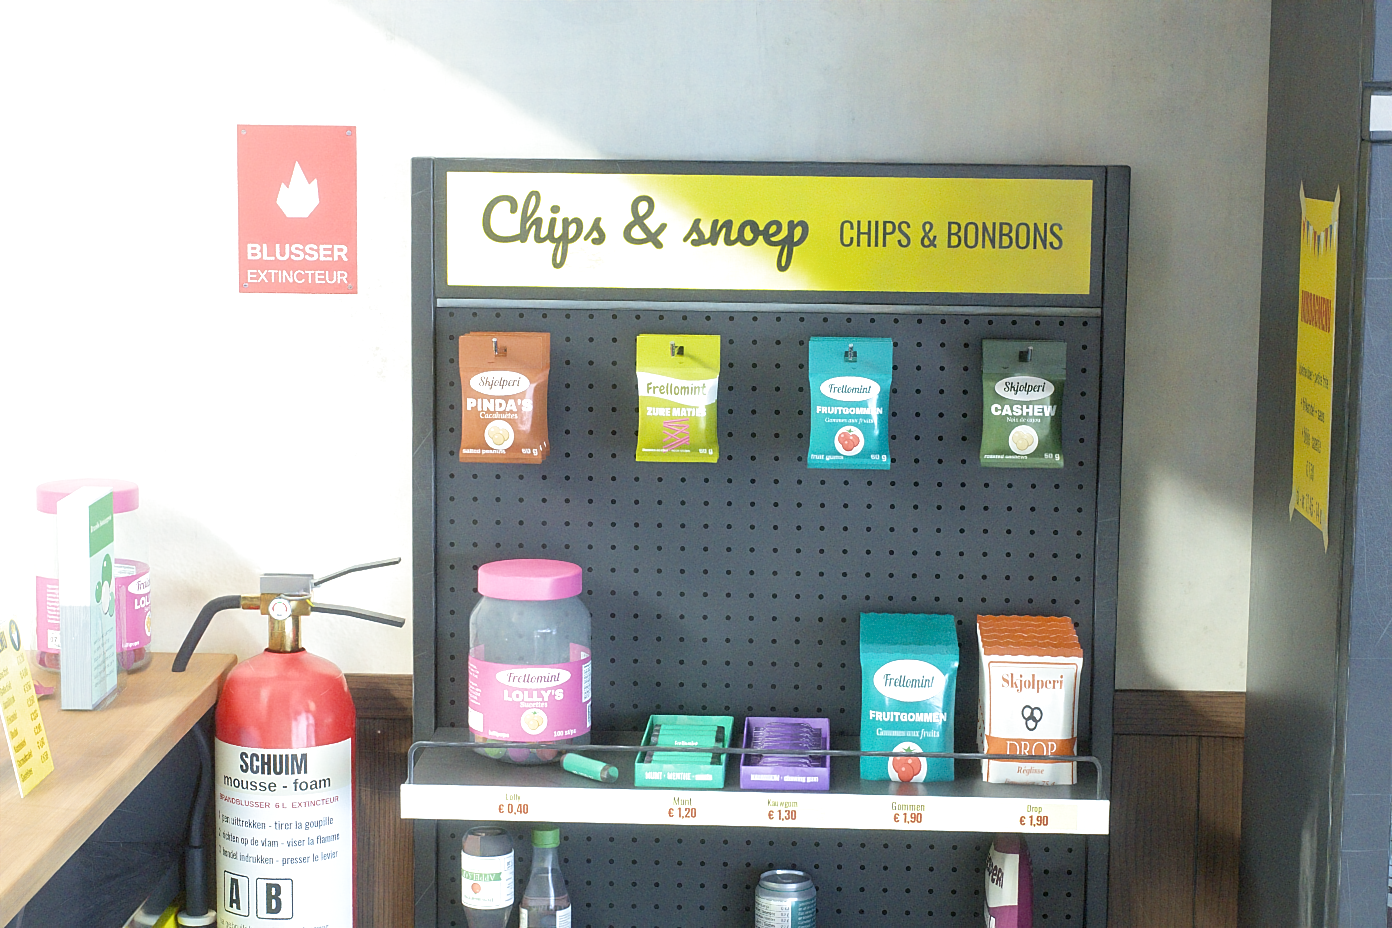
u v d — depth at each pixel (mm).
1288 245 2941
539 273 3164
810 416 3183
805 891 3182
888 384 3047
